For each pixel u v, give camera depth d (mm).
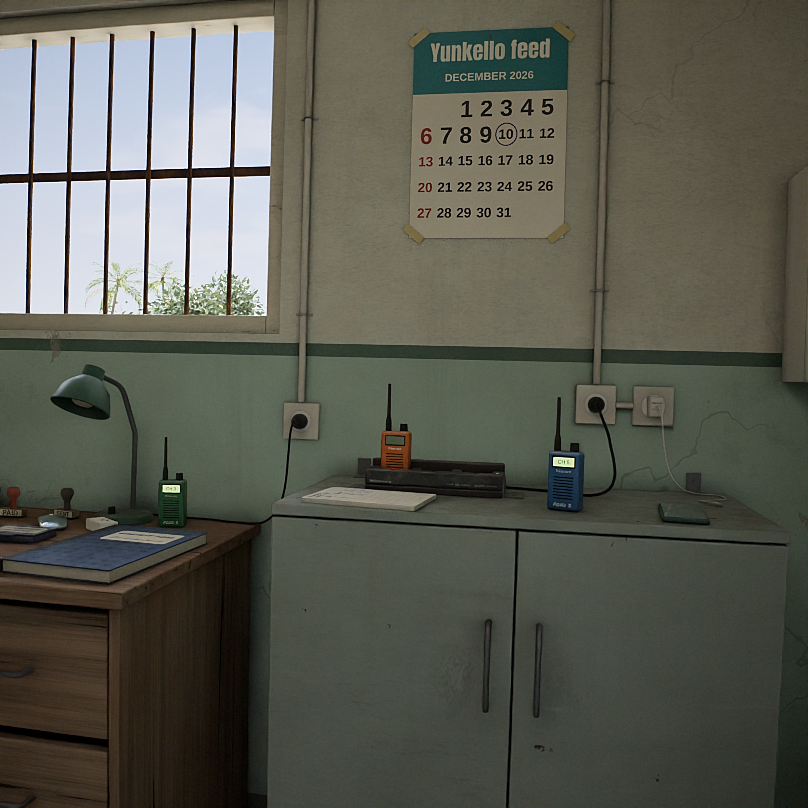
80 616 1243
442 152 1720
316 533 1347
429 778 1322
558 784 1284
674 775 1250
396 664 1327
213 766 1615
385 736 1334
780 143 1599
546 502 1452
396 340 1751
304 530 1351
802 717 1617
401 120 1737
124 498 1878
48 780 1261
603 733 1269
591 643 1269
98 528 1624
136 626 1284
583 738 1275
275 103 1819
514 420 1709
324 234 1774
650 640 1252
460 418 1730
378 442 1764
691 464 1645
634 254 1656
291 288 1791
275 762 1370
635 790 1262
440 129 1719
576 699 1275
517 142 1691
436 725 1318
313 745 1357
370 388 1764
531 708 1289
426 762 1322
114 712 1237
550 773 1286
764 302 1612
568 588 1274
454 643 1309
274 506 1359
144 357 1860
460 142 1712
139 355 1862
